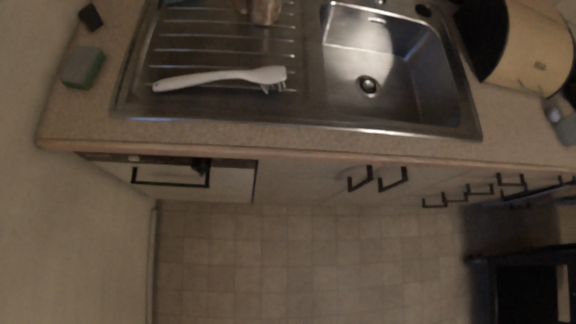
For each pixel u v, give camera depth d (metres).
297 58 0.565
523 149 0.599
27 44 0.367
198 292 1.143
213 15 0.573
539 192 1.052
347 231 1.333
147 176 0.742
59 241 0.504
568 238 1.555
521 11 0.525
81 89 0.467
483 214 1.485
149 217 1.141
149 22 0.537
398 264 1.316
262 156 0.498
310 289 1.222
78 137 0.440
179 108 0.485
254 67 0.541
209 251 1.209
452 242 1.397
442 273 1.332
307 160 0.520
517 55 0.557
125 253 0.875
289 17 0.601
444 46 0.654
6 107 0.340
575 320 0.681
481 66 0.624
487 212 1.494
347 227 1.339
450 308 1.276
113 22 0.529
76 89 0.467
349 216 1.358
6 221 0.346
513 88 0.662
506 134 0.601
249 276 1.202
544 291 1.182
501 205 1.453
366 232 1.345
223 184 0.825
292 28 0.591
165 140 0.465
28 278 0.388
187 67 0.521
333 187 0.860
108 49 0.505
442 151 0.547
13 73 0.346
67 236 0.538
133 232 0.957
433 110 0.696
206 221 1.249
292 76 0.549
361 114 0.717
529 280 1.190
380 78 0.768
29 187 0.412
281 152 0.491
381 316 1.221
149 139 0.461
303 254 1.269
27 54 0.372
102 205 0.723
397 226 1.379
